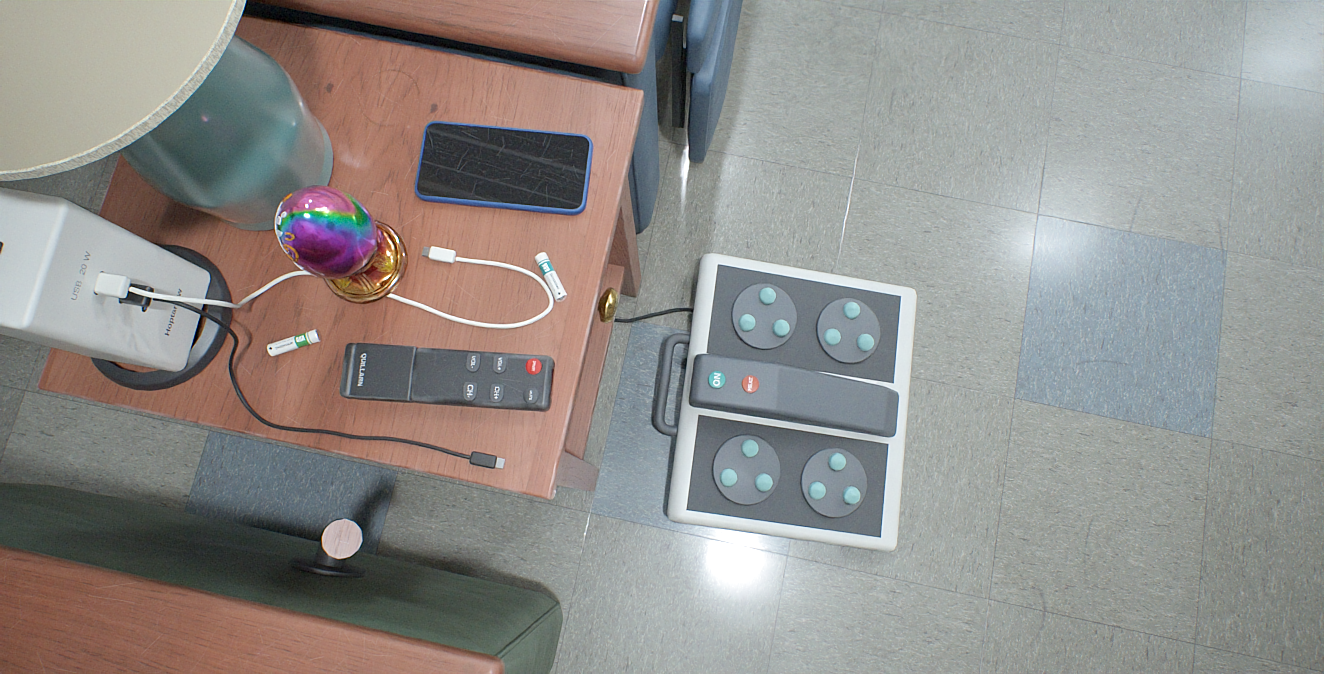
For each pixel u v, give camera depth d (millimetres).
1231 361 1310
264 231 733
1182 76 1404
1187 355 1312
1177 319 1324
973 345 1318
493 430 698
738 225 1359
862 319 1262
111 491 1284
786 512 1201
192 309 612
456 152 736
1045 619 1238
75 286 558
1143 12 1428
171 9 424
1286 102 1394
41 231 535
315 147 697
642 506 1274
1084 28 1423
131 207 738
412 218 734
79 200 1376
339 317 718
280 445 1295
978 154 1380
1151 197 1363
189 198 635
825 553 1258
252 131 613
